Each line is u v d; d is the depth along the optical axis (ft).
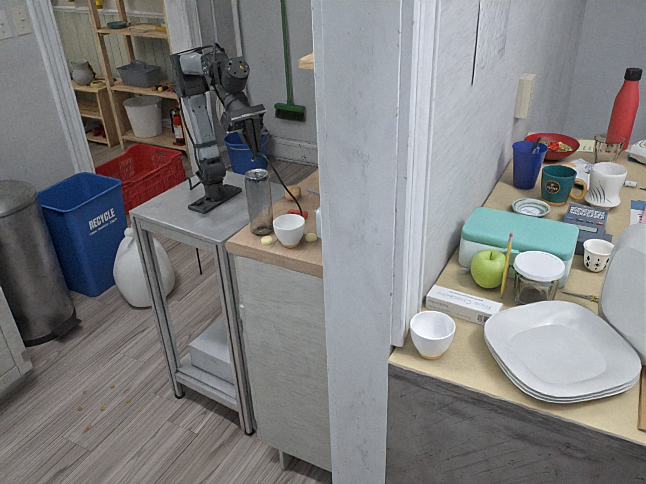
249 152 12.705
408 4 2.546
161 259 8.735
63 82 9.208
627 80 5.760
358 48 2.736
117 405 7.311
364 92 2.831
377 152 2.958
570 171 5.099
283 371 5.544
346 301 3.565
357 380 3.866
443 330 3.579
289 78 12.748
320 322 4.972
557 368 3.329
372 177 3.044
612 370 3.271
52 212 8.536
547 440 3.247
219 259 5.578
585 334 3.551
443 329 3.579
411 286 3.535
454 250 4.628
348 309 3.589
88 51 15.254
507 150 5.807
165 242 10.732
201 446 6.721
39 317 8.196
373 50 2.706
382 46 2.676
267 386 5.783
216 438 6.812
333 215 3.289
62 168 9.608
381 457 4.140
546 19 6.189
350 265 3.409
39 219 7.868
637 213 4.954
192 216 5.854
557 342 3.513
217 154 5.823
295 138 13.446
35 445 6.816
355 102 2.880
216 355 6.831
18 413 7.254
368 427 4.048
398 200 3.056
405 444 3.837
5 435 6.960
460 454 3.635
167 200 6.183
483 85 4.279
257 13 12.350
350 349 3.754
